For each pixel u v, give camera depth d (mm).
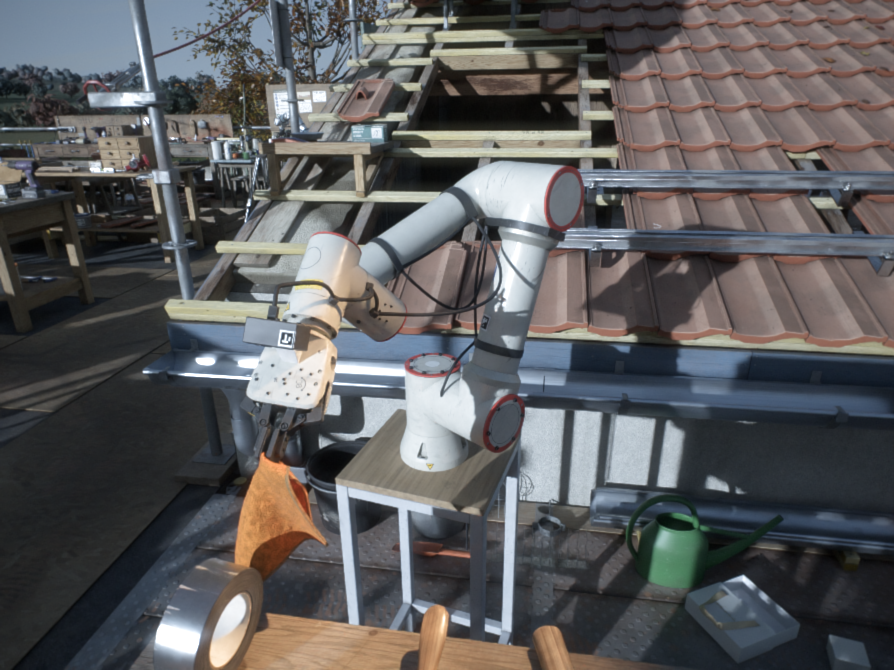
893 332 1622
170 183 2138
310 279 823
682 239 1814
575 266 1939
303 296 812
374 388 1743
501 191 1097
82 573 1990
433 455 1235
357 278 868
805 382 1707
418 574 1981
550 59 3511
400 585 1937
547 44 4742
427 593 1904
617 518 2043
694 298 1781
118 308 4548
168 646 611
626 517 2042
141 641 1747
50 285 4399
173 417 2967
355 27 4043
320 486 2078
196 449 2691
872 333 1602
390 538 2144
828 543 1946
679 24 3490
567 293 1822
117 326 4182
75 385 3314
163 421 2931
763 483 2155
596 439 2200
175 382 1885
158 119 2072
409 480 1214
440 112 4611
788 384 1704
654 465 2200
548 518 2214
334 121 3040
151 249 6390
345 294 846
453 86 3765
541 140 2729
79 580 1961
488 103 4975
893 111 2541
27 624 1797
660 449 2172
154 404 3095
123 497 2370
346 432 2372
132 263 5852
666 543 1872
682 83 2932
